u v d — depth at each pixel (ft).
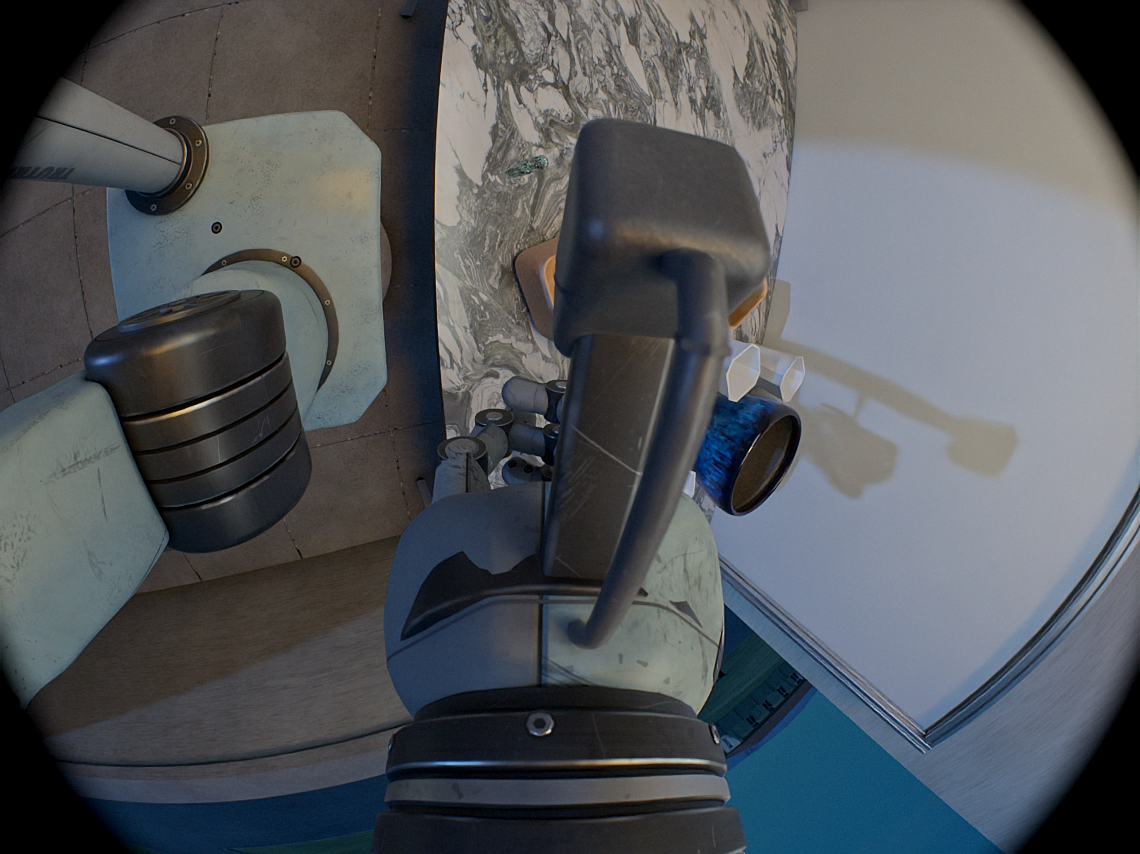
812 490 2.831
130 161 0.327
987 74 0.773
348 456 4.132
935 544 1.909
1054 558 1.083
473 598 0.187
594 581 0.190
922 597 1.985
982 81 0.831
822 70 1.736
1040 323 1.107
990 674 1.374
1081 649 0.864
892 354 2.066
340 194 0.878
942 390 1.789
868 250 2.026
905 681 2.035
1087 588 0.779
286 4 1.567
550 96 1.377
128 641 2.494
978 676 1.461
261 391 0.477
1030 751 0.953
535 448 0.510
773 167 2.226
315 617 3.865
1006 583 1.392
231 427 0.432
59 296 1.466
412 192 3.267
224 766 1.854
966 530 1.696
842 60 1.568
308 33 1.883
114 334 0.305
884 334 2.088
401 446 4.455
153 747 1.610
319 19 1.848
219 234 0.729
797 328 2.697
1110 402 0.737
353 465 4.212
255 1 1.364
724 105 1.802
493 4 1.025
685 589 0.222
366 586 4.448
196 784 1.588
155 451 0.347
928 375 1.861
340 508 4.334
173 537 0.402
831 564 2.721
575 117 1.482
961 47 0.808
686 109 1.711
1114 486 0.716
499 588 0.186
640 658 0.167
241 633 3.350
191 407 0.370
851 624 2.549
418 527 0.265
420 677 0.180
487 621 0.177
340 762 2.438
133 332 0.306
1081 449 0.943
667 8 1.324
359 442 4.141
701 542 0.253
